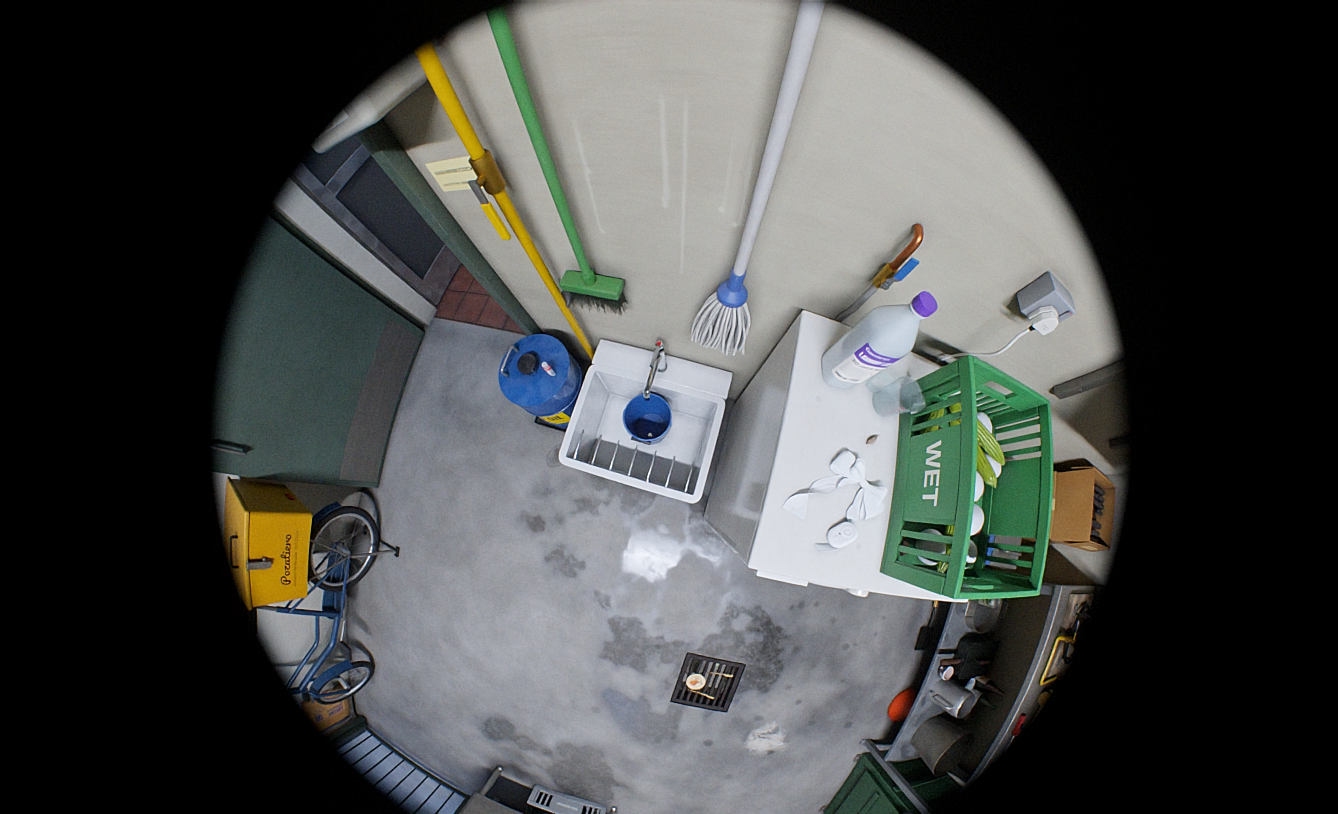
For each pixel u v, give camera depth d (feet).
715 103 0.918
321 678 2.379
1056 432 1.981
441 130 1.093
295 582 2.105
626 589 4.259
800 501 1.759
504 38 0.526
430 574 4.250
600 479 4.555
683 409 4.400
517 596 4.221
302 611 2.396
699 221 1.665
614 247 2.095
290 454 2.578
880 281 1.476
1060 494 2.224
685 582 4.276
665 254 2.048
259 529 1.623
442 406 4.784
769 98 0.829
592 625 4.153
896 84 0.545
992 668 2.933
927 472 1.474
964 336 1.679
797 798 3.374
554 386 3.275
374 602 4.097
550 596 4.230
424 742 3.511
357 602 4.072
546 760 3.620
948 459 1.326
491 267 2.667
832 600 4.183
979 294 1.292
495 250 2.380
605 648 4.084
